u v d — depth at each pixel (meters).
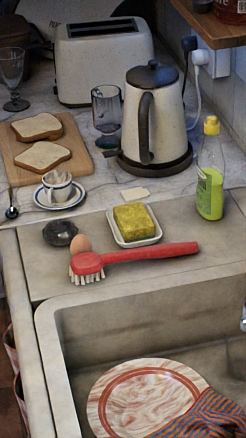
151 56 1.905
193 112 1.904
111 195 1.605
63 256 1.437
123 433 1.268
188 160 1.671
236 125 1.748
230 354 1.431
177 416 1.308
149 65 1.587
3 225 1.532
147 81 1.557
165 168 1.656
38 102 1.996
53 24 2.183
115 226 1.501
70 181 1.559
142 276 1.376
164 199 1.583
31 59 2.240
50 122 1.804
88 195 1.609
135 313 1.366
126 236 1.438
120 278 1.374
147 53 1.891
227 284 1.377
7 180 1.676
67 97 1.933
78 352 1.390
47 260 1.429
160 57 2.204
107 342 1.393
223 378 1.382
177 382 1.341
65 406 1.130
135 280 1.368
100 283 1.365
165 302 1.367
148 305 1.361
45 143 1.745
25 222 1.537
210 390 1.303
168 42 2.223
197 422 1.214
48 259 1.432
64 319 1.333
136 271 1.389
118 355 1.420
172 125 1.607
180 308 1.385
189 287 1.359
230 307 1.415
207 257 1.413
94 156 1.745
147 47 1.882
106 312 1.347
